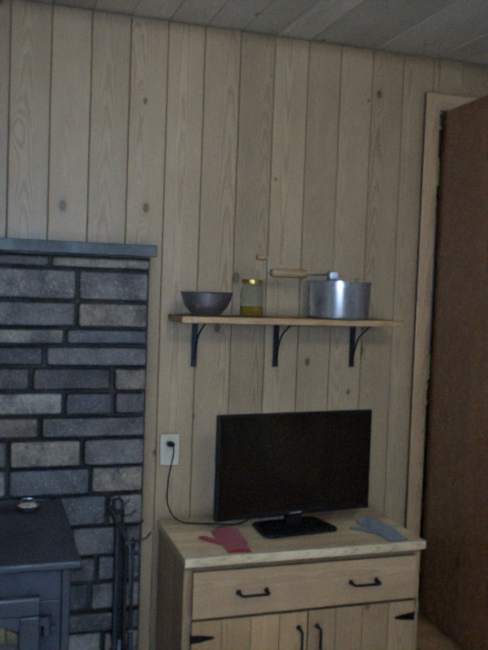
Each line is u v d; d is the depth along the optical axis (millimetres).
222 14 2691
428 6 2545
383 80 3052
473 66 3172
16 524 2237
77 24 2687
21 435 2654
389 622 2726
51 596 1975
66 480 2705
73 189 2715
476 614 2812
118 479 2770
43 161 2679
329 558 2663
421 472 3189
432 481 3140
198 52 2822
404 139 3095
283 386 2997
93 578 2768
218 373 2914
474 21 2670
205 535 2714
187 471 2899
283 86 2928
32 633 1936
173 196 2824
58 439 2718
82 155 2718
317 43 2960
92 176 2732
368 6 2565
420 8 2565
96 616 2765
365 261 3073
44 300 2676
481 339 2820
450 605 2986
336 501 2877
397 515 3183
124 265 2722
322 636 2649
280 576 2589
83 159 2719
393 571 2719
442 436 3072
